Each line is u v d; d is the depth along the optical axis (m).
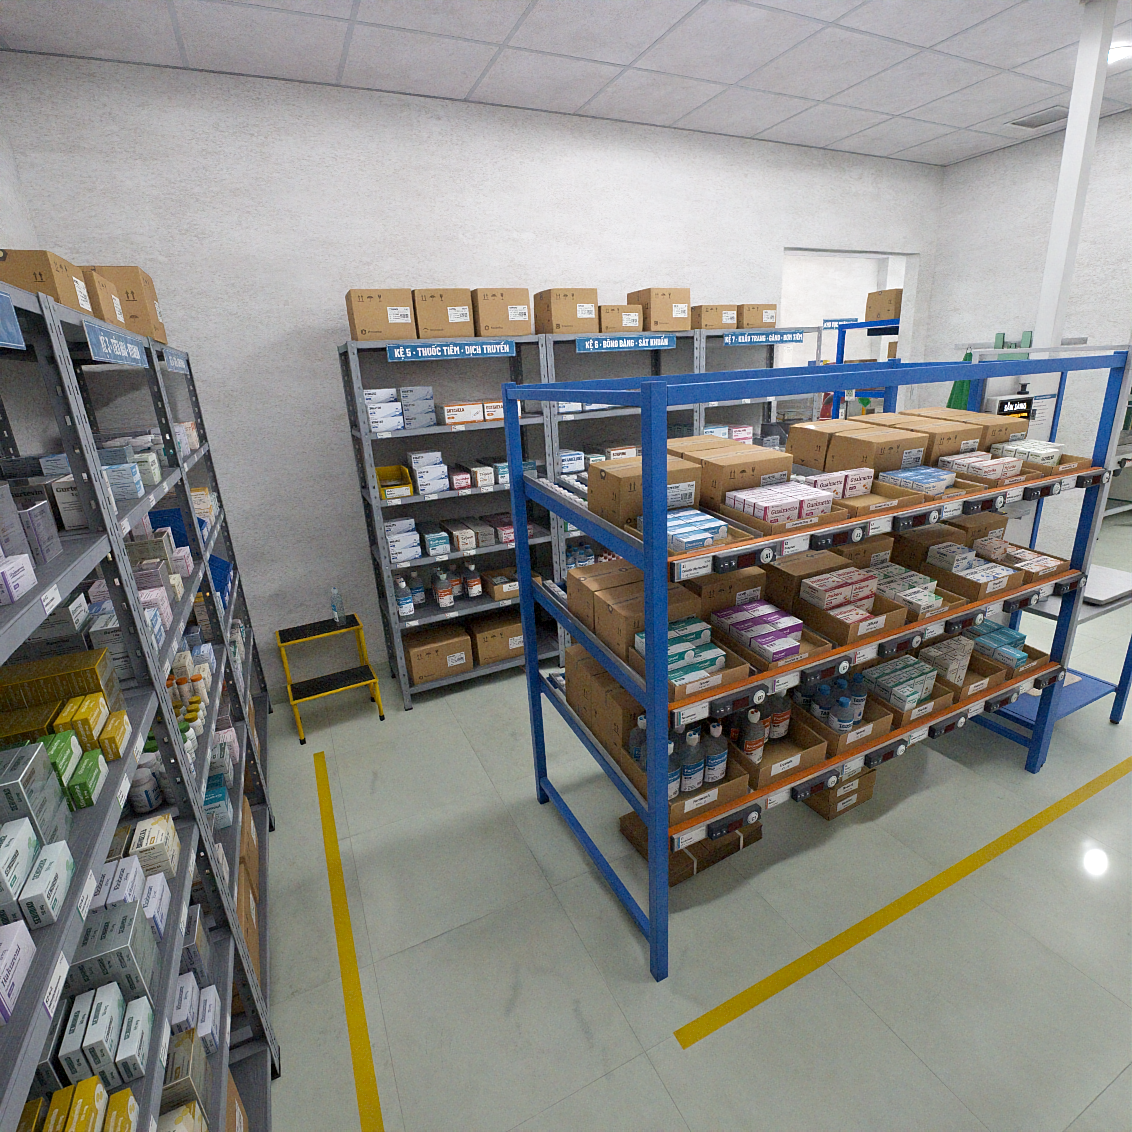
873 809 2.330
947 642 2.245
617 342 3.185
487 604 3.263
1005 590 2.031
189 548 2.092
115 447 1.468
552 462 3.206
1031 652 2.346
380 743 2.940
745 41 2.549
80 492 1.066
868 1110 1.392
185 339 2.745
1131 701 2.911
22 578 0.768
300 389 3.005
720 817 1.631
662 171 3.524
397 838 2.324
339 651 3.437
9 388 1.914
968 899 1.919
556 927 1.914
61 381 1.014
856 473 1.793
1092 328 3.846
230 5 2.094
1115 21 2.492
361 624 3.202
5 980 0.565
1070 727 2.745
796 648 1.644
